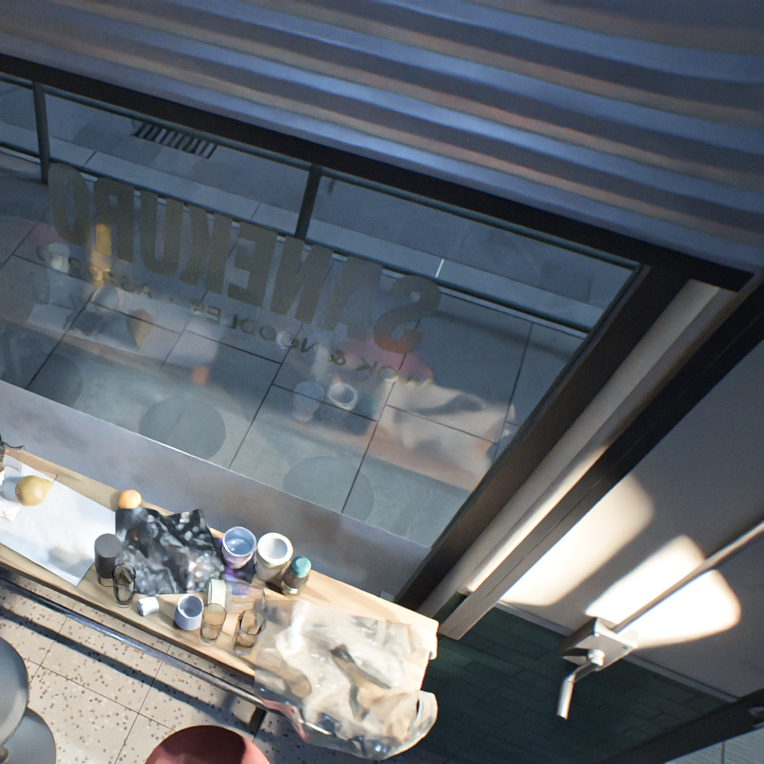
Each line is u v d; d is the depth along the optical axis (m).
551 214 0.938
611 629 1.565
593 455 1.269
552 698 1.935
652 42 0.766
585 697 1.864
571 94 0.829
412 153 0.961
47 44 1.067
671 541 1.341
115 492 1.968
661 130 0.815
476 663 1.965
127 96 1.069
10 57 1.101
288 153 1.030
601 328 1.232
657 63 0.773
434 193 0.984
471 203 0.973
